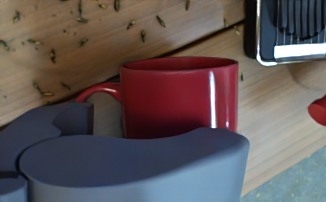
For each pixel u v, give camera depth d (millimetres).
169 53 285
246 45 293
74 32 245
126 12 256
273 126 332
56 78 246
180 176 122
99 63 256
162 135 206
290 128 340
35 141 132
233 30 294
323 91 347
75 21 244
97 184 107
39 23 235
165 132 205
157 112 203
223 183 147
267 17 274
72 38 245
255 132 325
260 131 327
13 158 118
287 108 334
